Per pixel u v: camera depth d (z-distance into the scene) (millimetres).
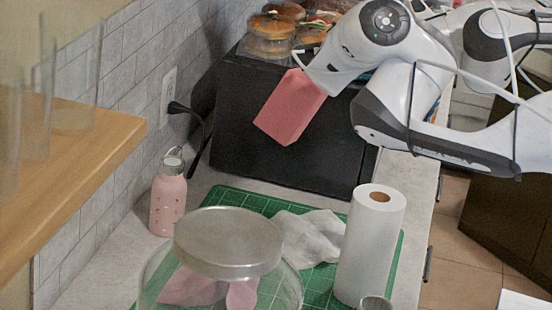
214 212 1029
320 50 1273
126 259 1656
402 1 2889
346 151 1917
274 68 1883
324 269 1723
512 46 1435
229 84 1907
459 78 3960
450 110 4038
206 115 2266
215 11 2105
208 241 972
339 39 1231
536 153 1077
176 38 1842
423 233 1912
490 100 3974
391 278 1730
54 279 1479
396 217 1537
